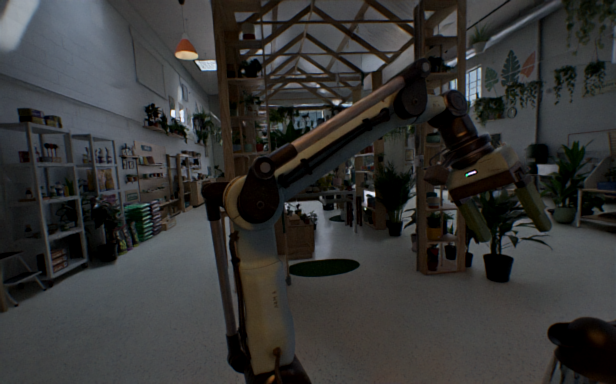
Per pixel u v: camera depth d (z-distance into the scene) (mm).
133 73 6959
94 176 4374
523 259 3440
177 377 1785
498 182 425
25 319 2641
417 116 401
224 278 412
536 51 8505
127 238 4822
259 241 387
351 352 1929
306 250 4128
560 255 3503
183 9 7410
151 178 7560
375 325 2230
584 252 3560
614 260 3254
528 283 2801
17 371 1925
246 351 379
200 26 8332
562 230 4597
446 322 2217
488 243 4137
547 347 1871
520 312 2299
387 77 14491
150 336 2252
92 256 4611
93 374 1855
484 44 5026
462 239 3132
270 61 5389
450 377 1662
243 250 380
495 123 10202
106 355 2044
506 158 414
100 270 3901
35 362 2010
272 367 365
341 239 4798
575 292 2572
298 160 367
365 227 5577
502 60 9729
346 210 5791
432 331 2112
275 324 362
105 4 5892
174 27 8307
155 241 5390
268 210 333
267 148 5318
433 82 3217
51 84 4248
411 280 3021
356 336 2103
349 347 1982
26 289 3368
